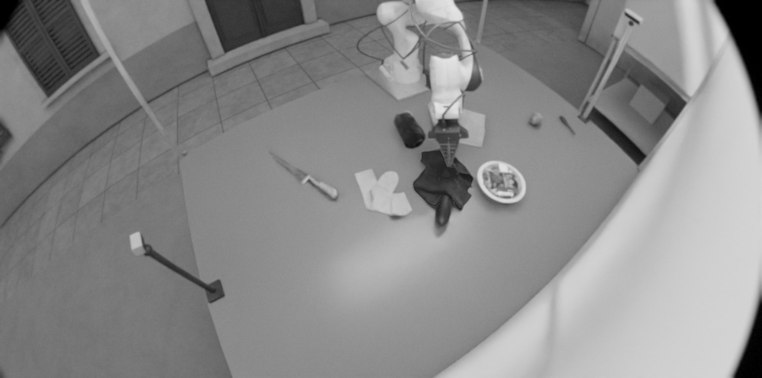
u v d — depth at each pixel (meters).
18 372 0.940
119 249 1.684
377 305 0.727
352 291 0.752
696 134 0.299
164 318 1.402
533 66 2.677
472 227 0.833
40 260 1.644
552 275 0.724
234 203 0.938
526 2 4.287
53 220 1.925
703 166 0.188
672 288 0.118
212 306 0.739
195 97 2.703
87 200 2.019
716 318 0.055
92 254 1.666
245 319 0.718
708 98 0.324
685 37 0.835
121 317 1.388
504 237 0.806
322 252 0.821
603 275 0.310
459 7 3.779
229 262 0.816
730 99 0.164
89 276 1.555
